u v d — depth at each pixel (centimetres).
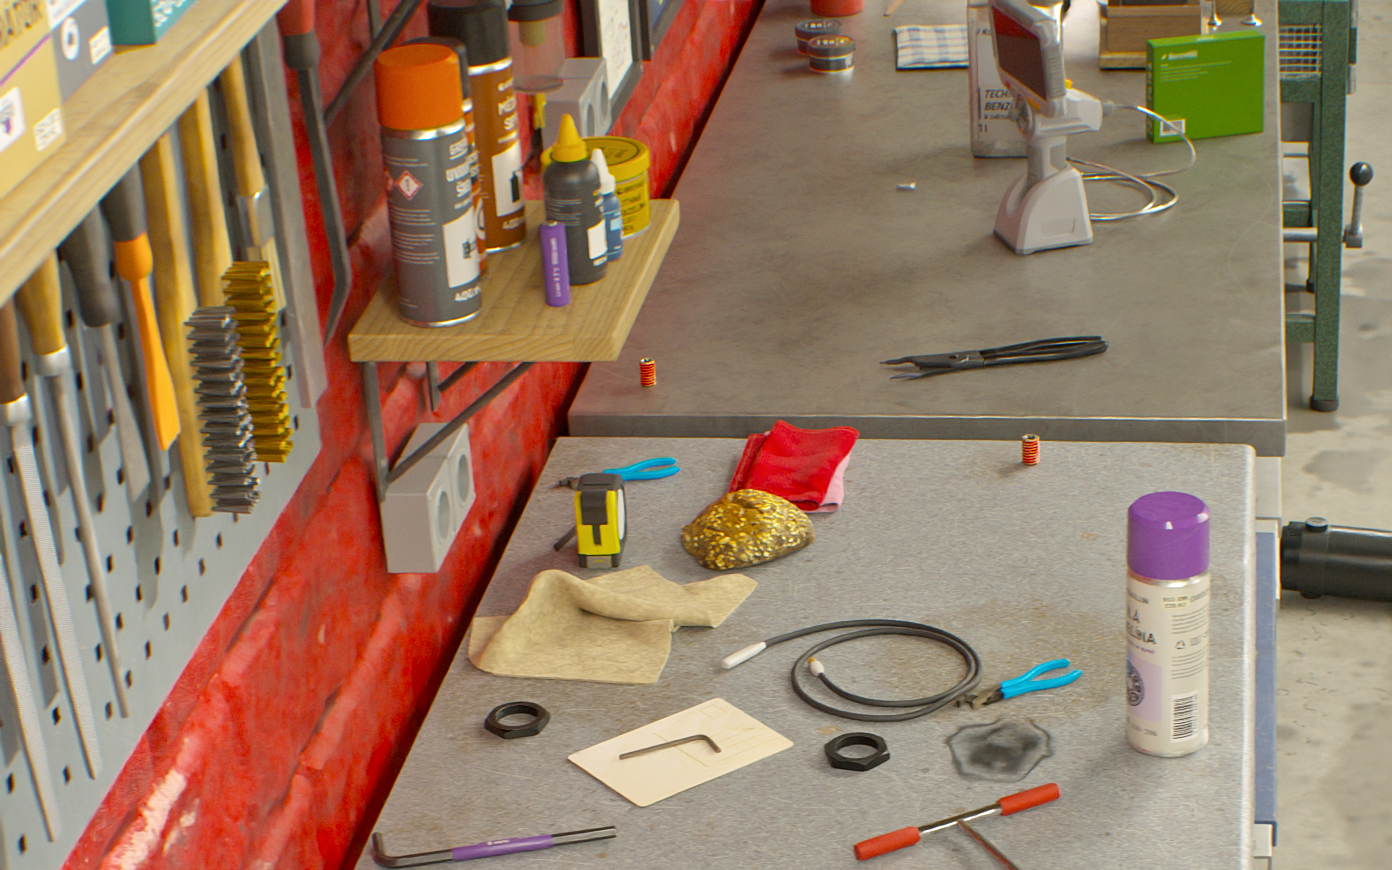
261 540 213.0
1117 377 313.2
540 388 310.6
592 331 235.5
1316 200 565.8
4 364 157.1
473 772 250.2
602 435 312.8
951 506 289.0
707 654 265.9
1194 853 234.7
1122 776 245.1
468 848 238.1
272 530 223.9
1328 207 510.5
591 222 241.5
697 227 356.5
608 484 279.6
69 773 185.6
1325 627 460.4
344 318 240.6
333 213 212.1
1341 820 413.0
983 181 365.5
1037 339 322.8
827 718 255.3
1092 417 305.4
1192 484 290.9
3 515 167.5
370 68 245.3
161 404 179.9
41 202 135.3
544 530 288.6
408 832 242.5
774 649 266.2
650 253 249.4
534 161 308.3
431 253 234.7
